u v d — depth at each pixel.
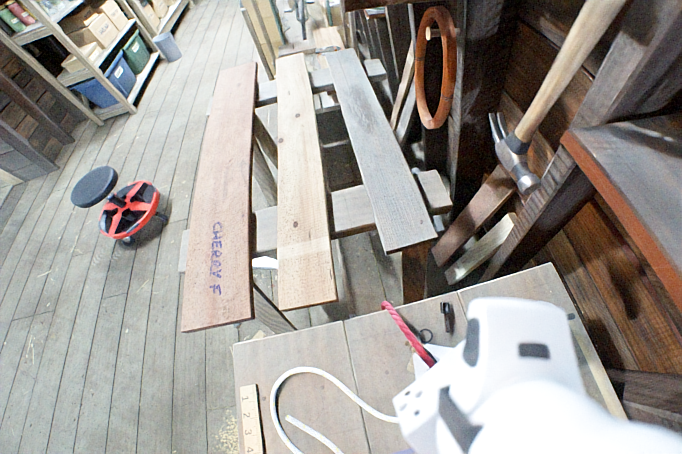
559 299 0.411
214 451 0.980
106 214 1.465
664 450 0.056
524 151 0.305
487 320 0.140
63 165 1.975
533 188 0.306
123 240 1.438
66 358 1.180
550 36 0.420
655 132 0.237
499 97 0.673
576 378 0.127
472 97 0.657
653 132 0.237
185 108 2.183
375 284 1.308
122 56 2.250
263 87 0.999
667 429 0.265
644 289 0.394
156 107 2.250
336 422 0.350
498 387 0.122
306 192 0.693
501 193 0.814
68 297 1.353
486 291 0.428
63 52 2.019
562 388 0.109
